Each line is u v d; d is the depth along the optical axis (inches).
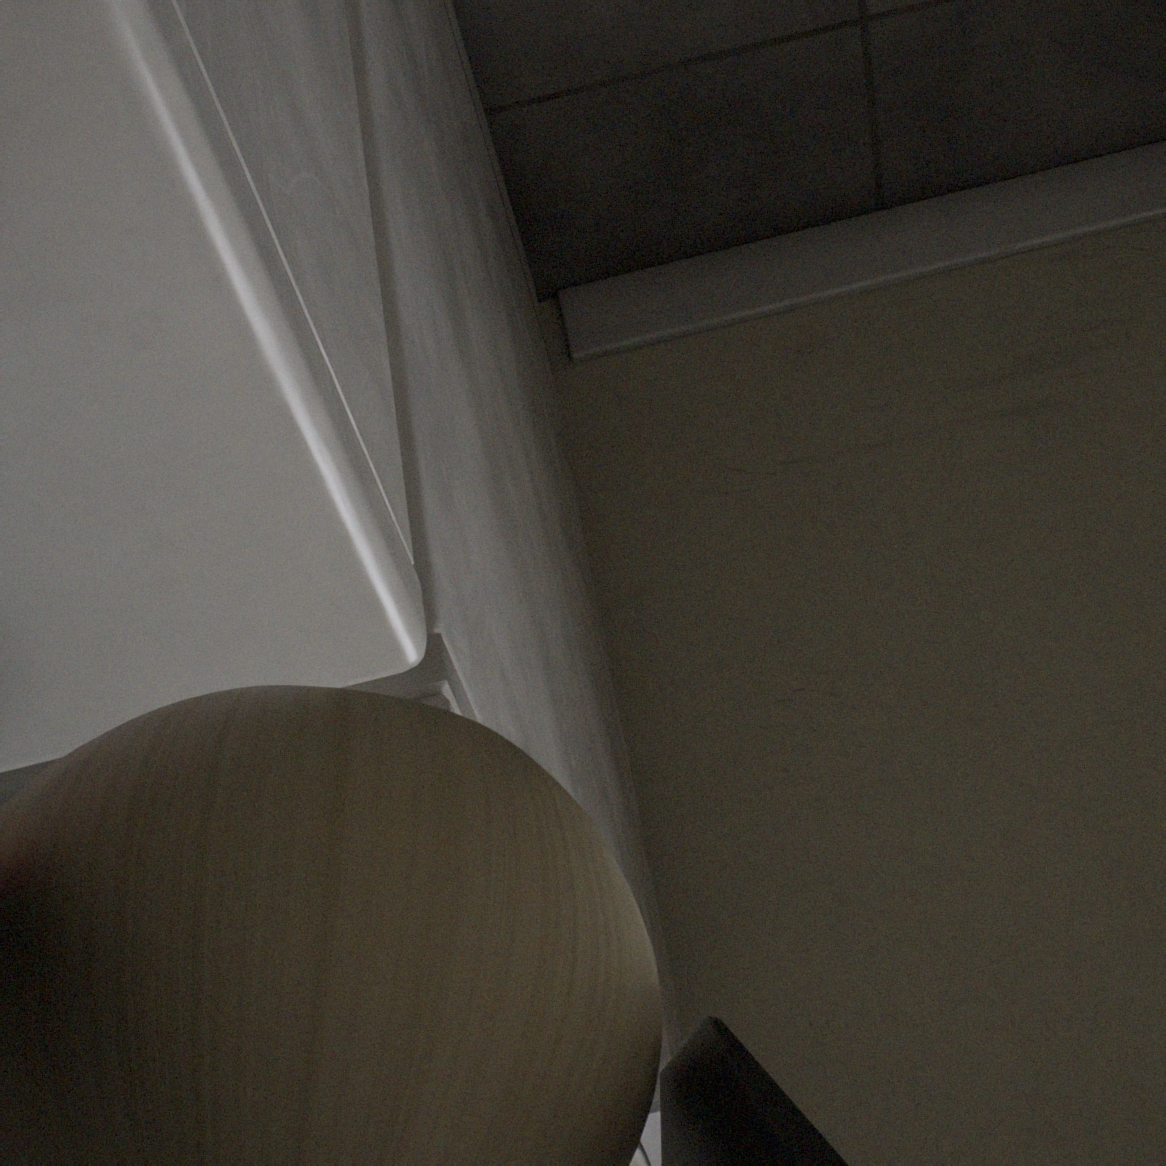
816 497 57.94
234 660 18.32
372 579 17.88
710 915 49.69
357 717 6.97
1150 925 47.80
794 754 52.38
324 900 6.37
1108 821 49.77
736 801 51.71
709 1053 7.51
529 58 57.52
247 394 15.77
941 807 50.72
